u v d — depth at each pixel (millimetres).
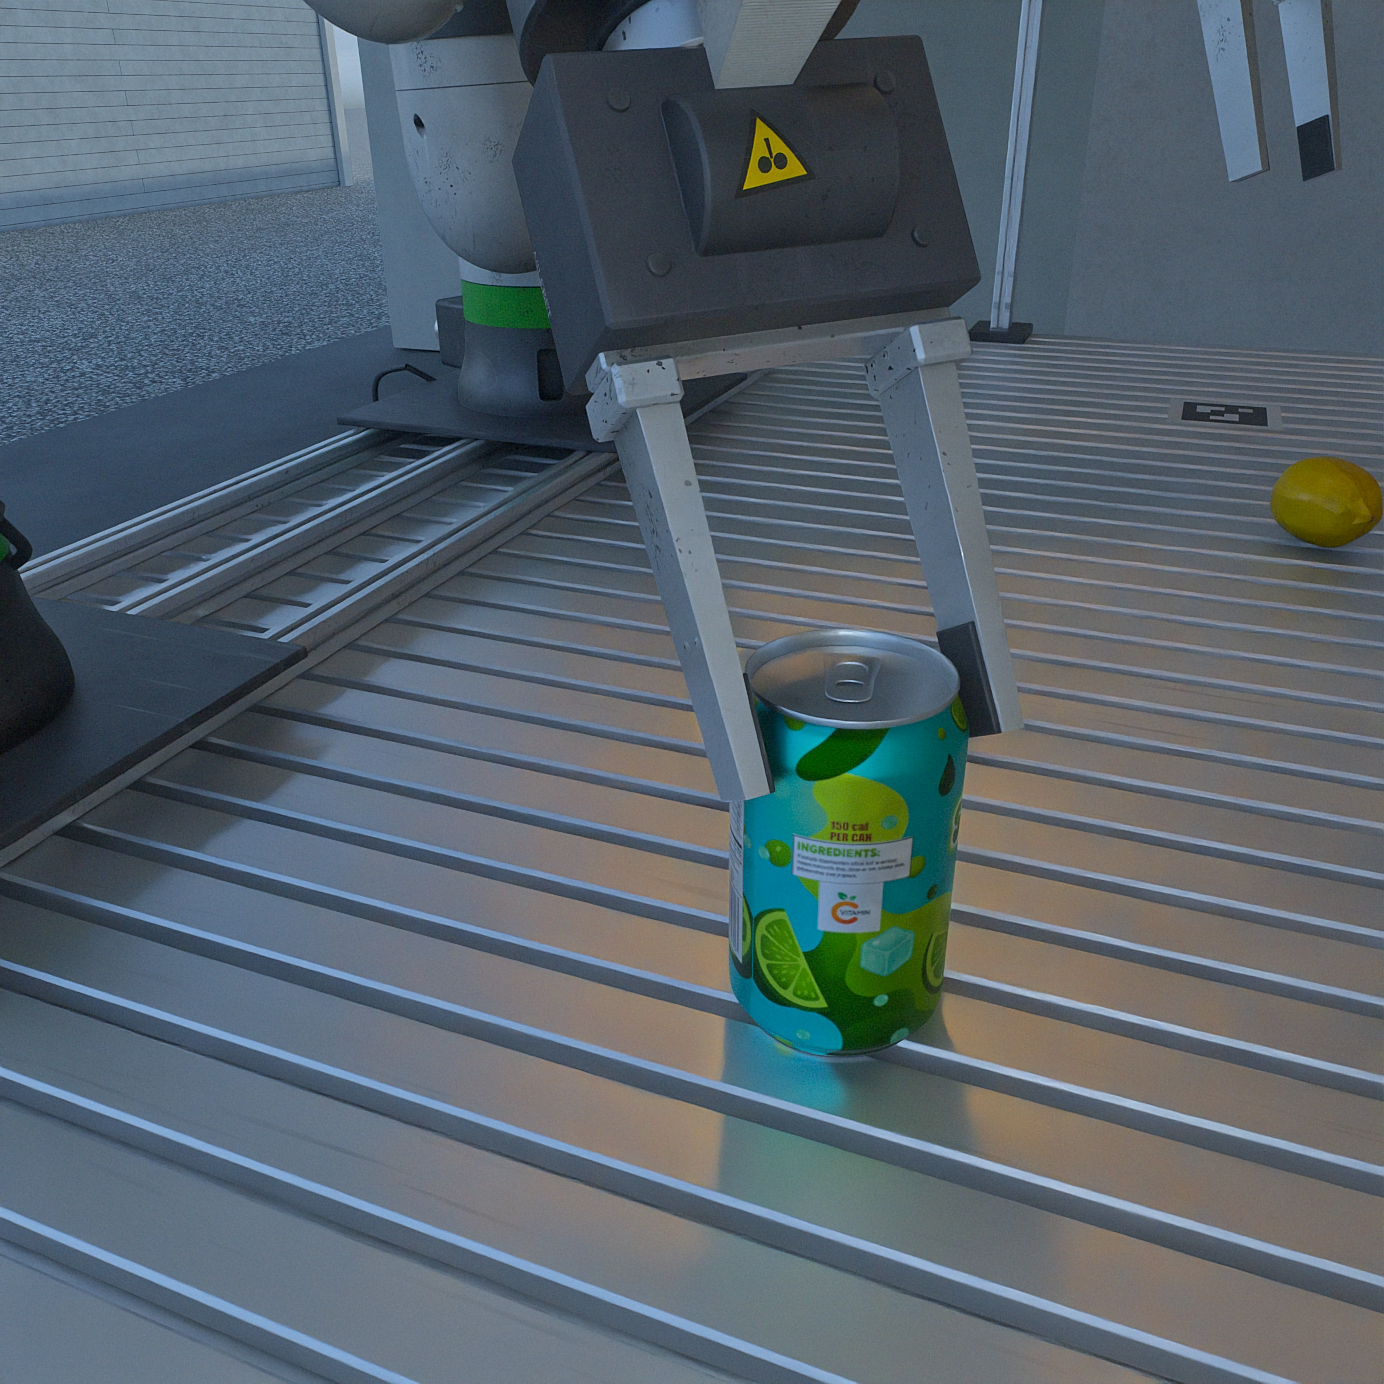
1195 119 1697
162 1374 278
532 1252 305
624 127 305
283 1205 333
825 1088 353
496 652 621
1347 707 565
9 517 3348
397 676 598
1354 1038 368
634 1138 337
